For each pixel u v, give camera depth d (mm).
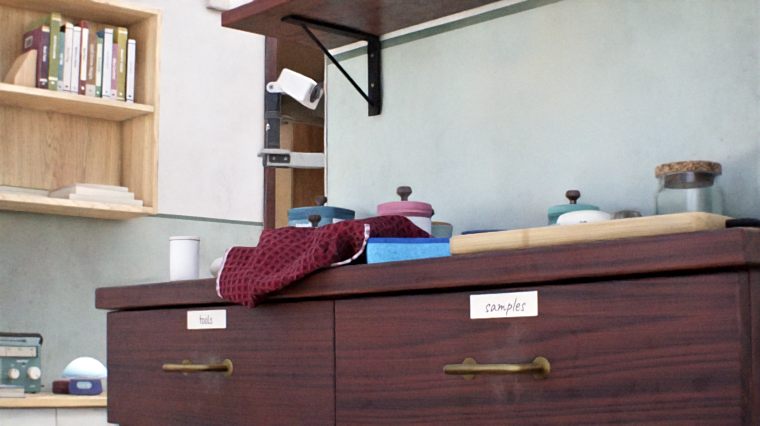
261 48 4113
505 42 1546
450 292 1048
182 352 1347
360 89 1693
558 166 1466
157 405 1379
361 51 1753
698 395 854
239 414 1259
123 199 3442
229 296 1244
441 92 1625
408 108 1670
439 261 1045
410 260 1073
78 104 3402
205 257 3865
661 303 885
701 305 859
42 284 3436
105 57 3444
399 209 1275
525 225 1498
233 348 1275
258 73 4093
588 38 1445
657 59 1367
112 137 3643
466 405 1023
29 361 3247
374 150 1715
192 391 1327
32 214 3434
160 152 3779
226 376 1280
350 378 1134
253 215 4021
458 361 1034
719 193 1293
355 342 1133
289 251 1202
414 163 1653
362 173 1731
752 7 1275
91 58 3414
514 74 1530
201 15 3942
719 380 842
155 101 3536
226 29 4012
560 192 1461
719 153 1297
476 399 1015
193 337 1333
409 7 1576
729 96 1292
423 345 1066
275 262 1191
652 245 883
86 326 3527
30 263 3414
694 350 860
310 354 1180
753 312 848
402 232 1247
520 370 943
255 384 1242
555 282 992
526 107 1511
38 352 3269
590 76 1439
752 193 1262
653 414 881
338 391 1146
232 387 1272
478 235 1045
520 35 1527
